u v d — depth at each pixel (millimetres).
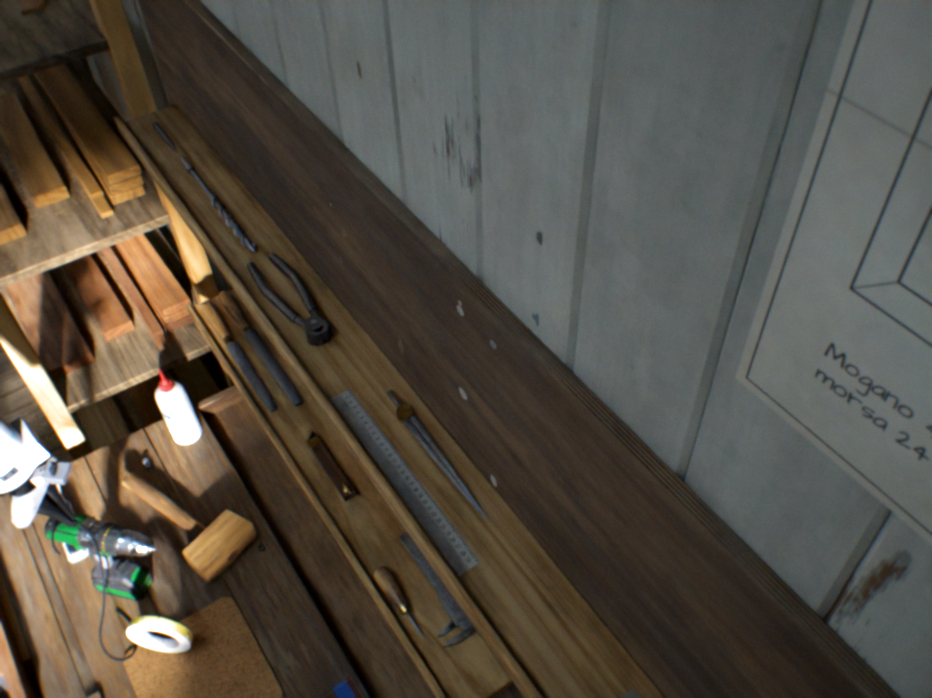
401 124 830
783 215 466
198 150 1472
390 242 947
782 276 486
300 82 1019
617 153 564
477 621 894
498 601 917
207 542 1802
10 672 1629
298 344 1169
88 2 1646
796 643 607
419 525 979
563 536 893
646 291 605
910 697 555
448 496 1005
